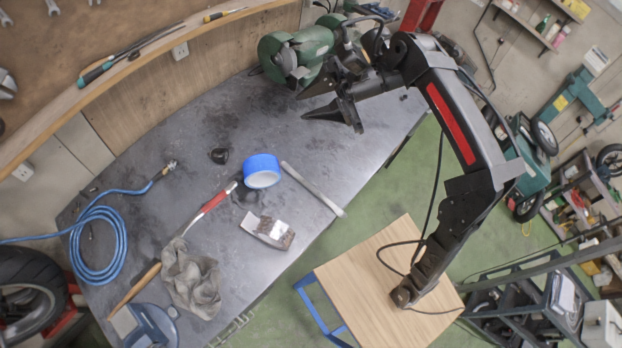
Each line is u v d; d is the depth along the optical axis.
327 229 1.511
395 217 1.625
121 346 0.354
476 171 0.260
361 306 0.530
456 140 0.282
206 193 0.626
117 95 0.500
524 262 0.970
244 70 0.896
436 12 1.484
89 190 0.539
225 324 0.466
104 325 0.366
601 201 1.402
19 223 0.332
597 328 0.487
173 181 0.623
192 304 0.450
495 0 1.238
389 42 0.336
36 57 0.224
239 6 0.557
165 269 0.459
